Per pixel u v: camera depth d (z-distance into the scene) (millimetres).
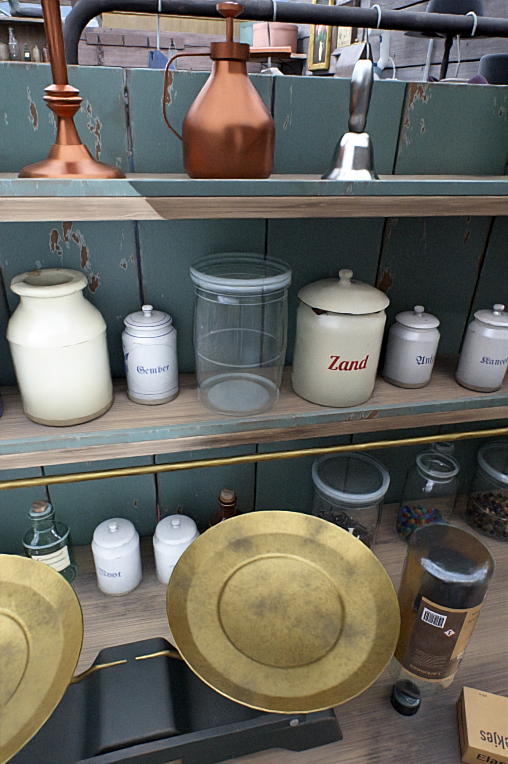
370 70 446
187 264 565
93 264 544
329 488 781
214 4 709
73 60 707
